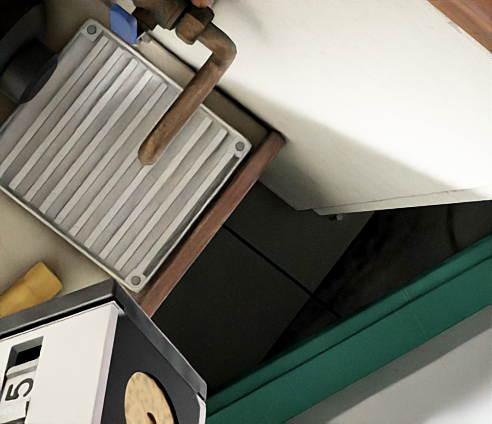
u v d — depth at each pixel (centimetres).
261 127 96.5
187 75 95.9
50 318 11.4
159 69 95.7
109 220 93.9
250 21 67.7
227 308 136.1
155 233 95.2
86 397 10.3
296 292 137.0
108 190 93.9
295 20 60.5
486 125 53.6
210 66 69.0
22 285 91.6
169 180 95.4
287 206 137.0
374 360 122.6
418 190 77.6
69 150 93.6
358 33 54.7
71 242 93.5
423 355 117.5
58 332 11.1
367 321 123.9
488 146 56.5
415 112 60.3
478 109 52.2
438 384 113.0
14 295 91.3
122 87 95.1
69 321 11.2
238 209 136.4
